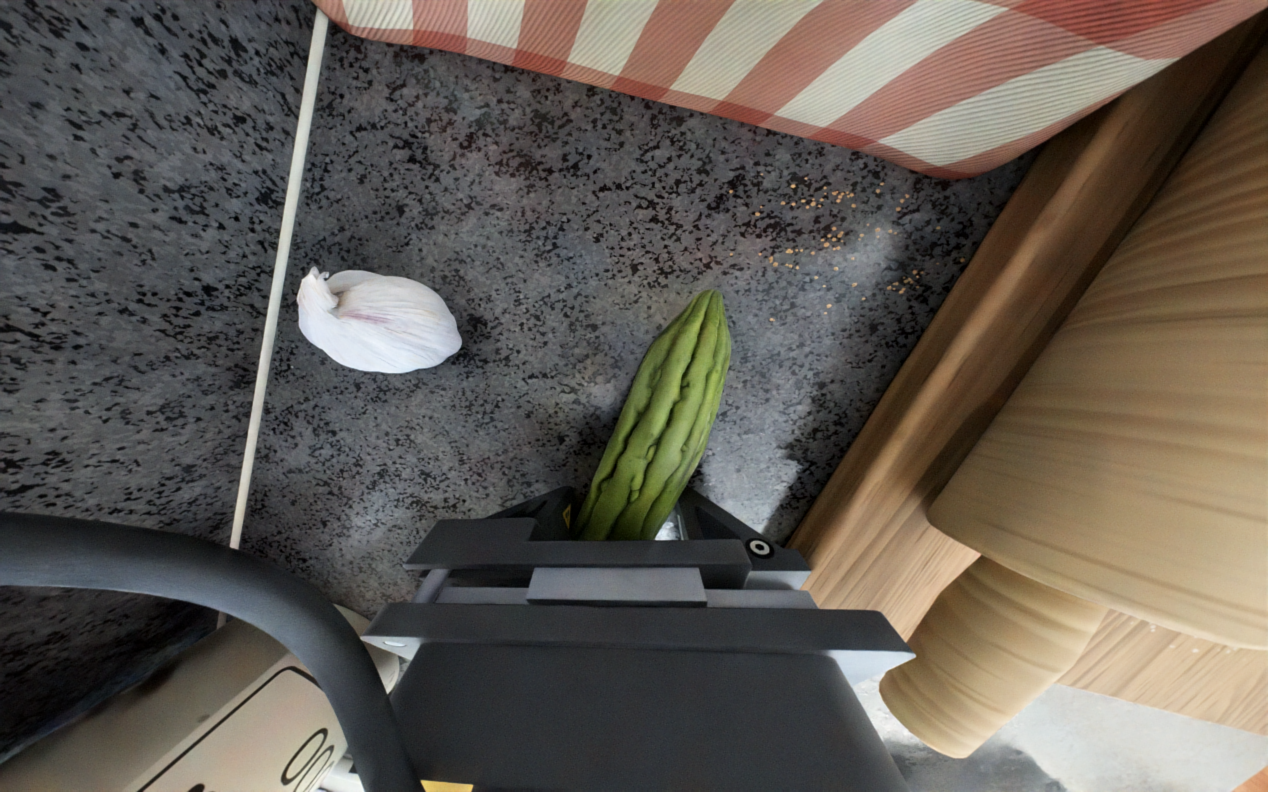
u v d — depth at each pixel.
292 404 0.141
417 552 0.075
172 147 0.090
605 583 0.064
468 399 0.135
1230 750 0.146
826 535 0.118
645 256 0.117
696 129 0.108
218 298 0.114
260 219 0.116
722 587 0.071
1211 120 0.077
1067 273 0.092
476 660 0.053
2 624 0.099
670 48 0.090
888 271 0.113
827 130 0.101
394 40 0.107
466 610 0.059
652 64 0.095
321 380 0.138
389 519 0.151
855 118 0.096
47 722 0.120
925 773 0.161
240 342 0.126
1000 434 0.088
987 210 0.107
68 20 0.070
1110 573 0.065
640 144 0.110
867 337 0.118
